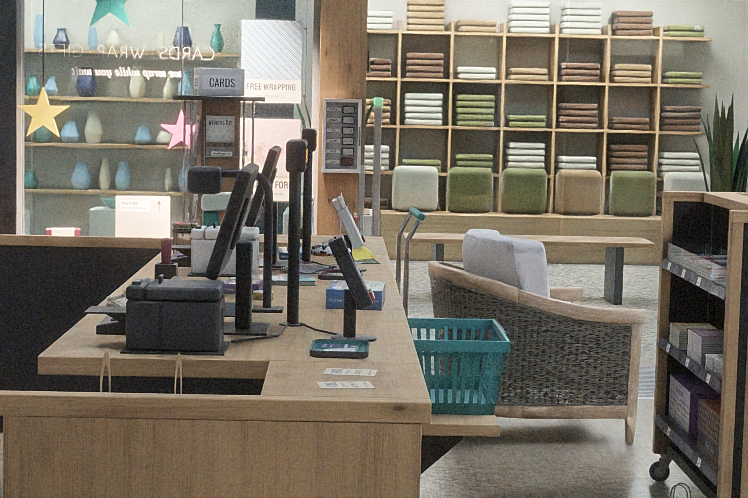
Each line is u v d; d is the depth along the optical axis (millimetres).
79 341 3359
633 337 6738
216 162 6967
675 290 6072
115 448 2769
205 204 5202
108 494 2777
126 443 2768
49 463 2769
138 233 8788
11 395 2757
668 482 6141
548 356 6699
